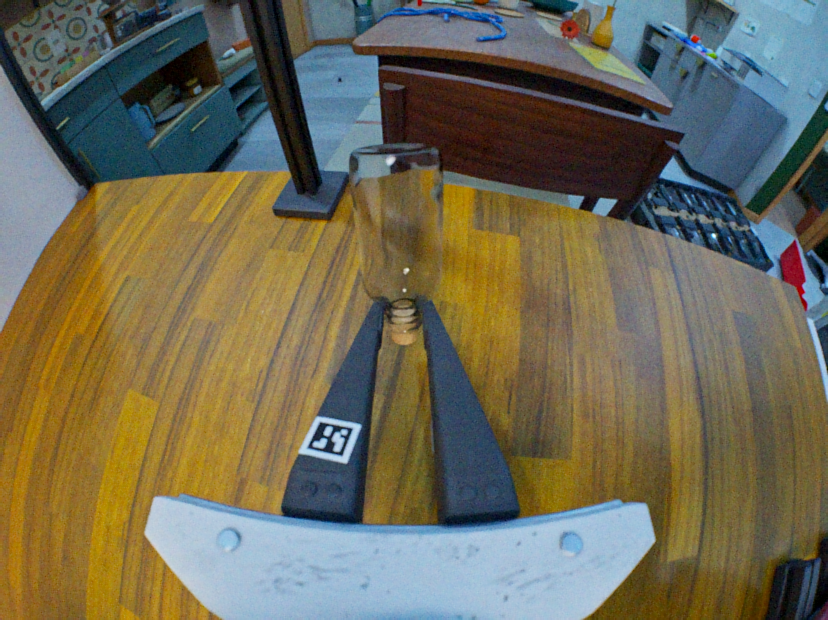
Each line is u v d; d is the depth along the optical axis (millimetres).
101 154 729
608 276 248
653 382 201
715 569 119
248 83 1653
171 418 189
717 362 205
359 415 100
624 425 187
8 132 162
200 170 1302
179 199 305
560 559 52
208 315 230
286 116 203
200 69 1146
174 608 119
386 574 51
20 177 212
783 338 212
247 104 1786
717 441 172
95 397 190
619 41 1923
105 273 256
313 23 2384
